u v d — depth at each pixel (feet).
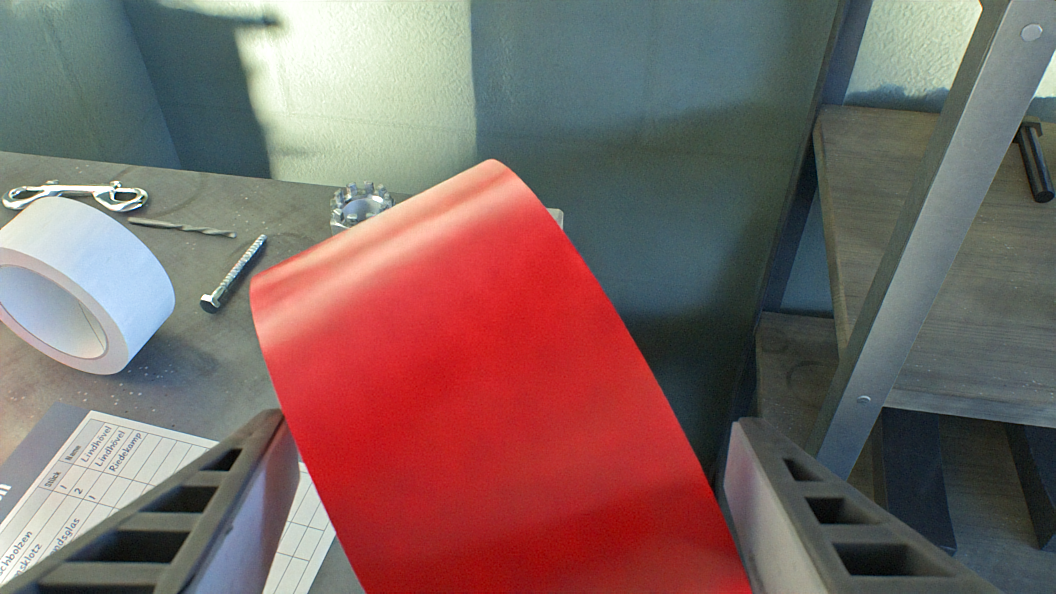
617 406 0.407
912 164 3.080
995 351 2.451
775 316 4.181
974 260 2.720
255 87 3.915
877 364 2.293
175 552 0.360
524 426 0.404
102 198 2.213
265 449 0.421
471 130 3.875
